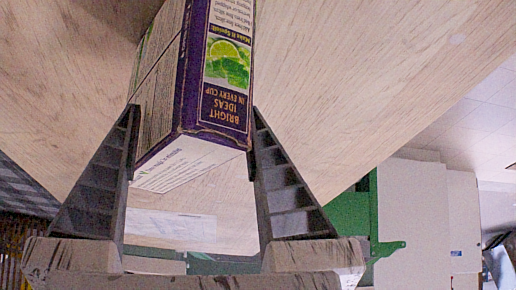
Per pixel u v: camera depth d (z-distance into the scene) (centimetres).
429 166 262.4
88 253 10.9
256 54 22.4
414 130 30.4
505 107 206.5
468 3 16.8
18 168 45.6
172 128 13.3
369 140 32.7
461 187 305.0
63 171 45.7
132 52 22.5
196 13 14.2
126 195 14.1
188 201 55.1
